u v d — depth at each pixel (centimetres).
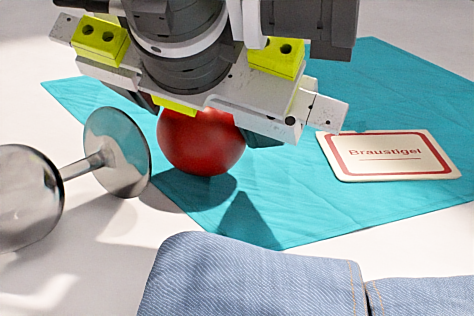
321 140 79.1
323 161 76.0
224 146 69.4
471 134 81.8
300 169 74.5
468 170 75.2
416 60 100.1
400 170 74.2
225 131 69.3
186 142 69.4
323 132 80.7
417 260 62.3
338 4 50.7
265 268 53.0
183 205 68.4
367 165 74.9
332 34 52.0
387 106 87.5
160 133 70.7
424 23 113.5
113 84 67.5
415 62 99.5
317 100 63.6
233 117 64.5
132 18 55.0
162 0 51.2
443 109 87.3
